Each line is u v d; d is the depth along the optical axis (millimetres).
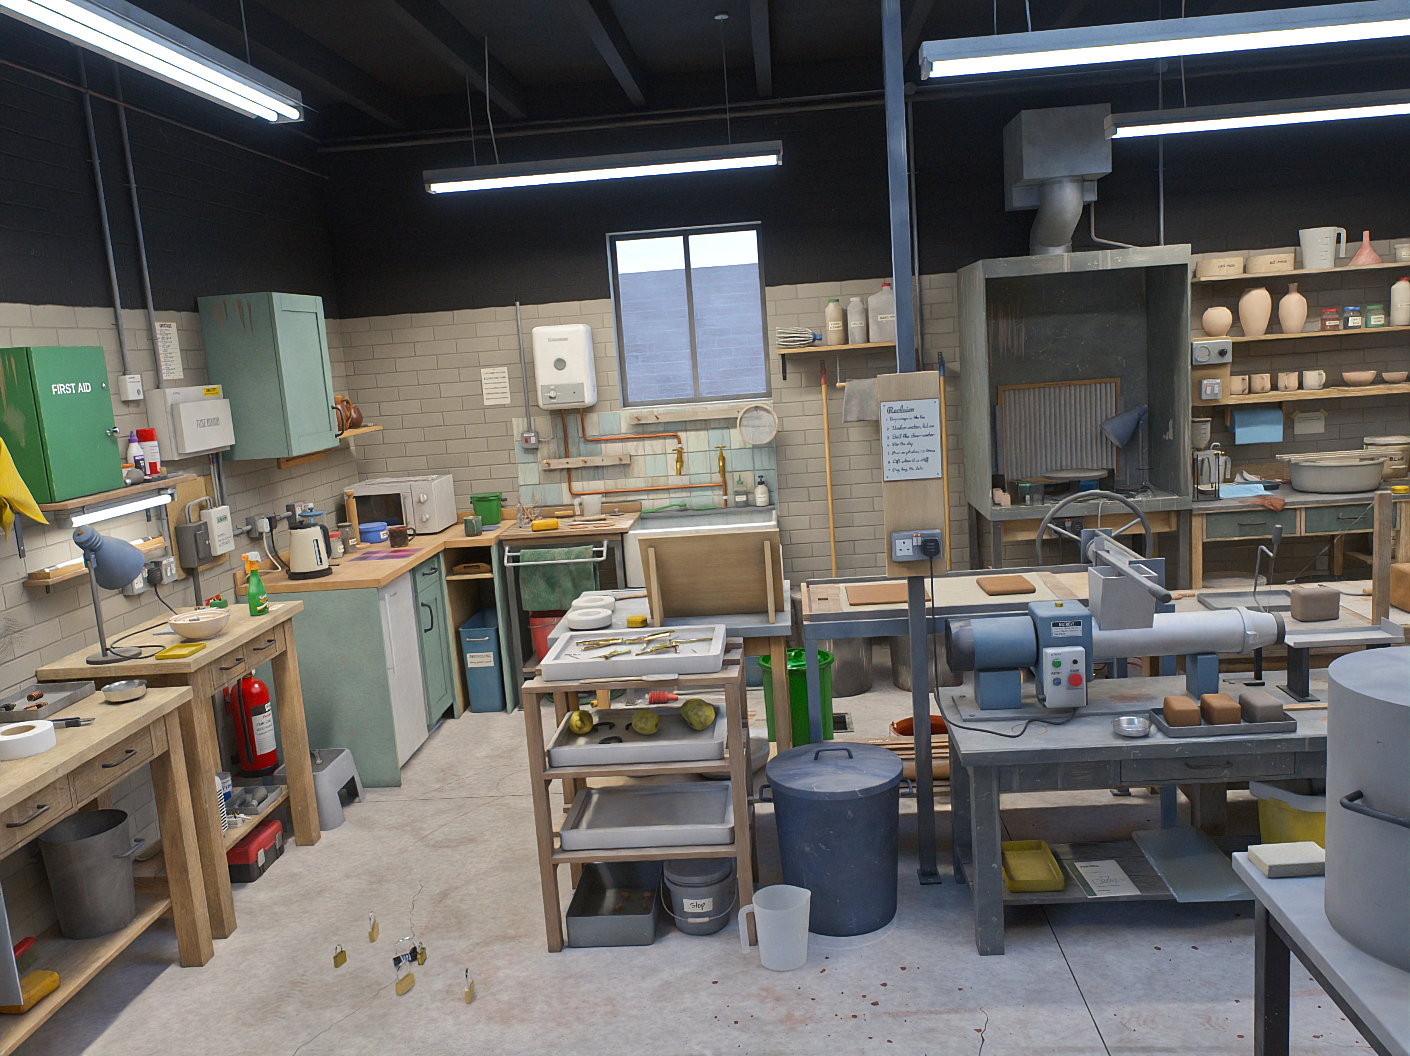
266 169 5272
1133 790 4256
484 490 6132
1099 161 5229
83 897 3197
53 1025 3199
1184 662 3769
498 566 5645
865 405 5750
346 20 4481
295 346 4754
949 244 5773
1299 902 1823
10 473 3227
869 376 5906
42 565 3539
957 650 3298
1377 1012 1528
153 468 4068
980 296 5140
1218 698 3126
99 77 3998
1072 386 5665
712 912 3420
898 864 3800
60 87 3774
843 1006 3017
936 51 3328
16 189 3524
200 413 4318
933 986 3079
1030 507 5219
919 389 3418
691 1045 2896
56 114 3744
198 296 4587
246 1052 3004
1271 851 1947
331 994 3255
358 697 4783
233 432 4566
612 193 5835
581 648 3466
